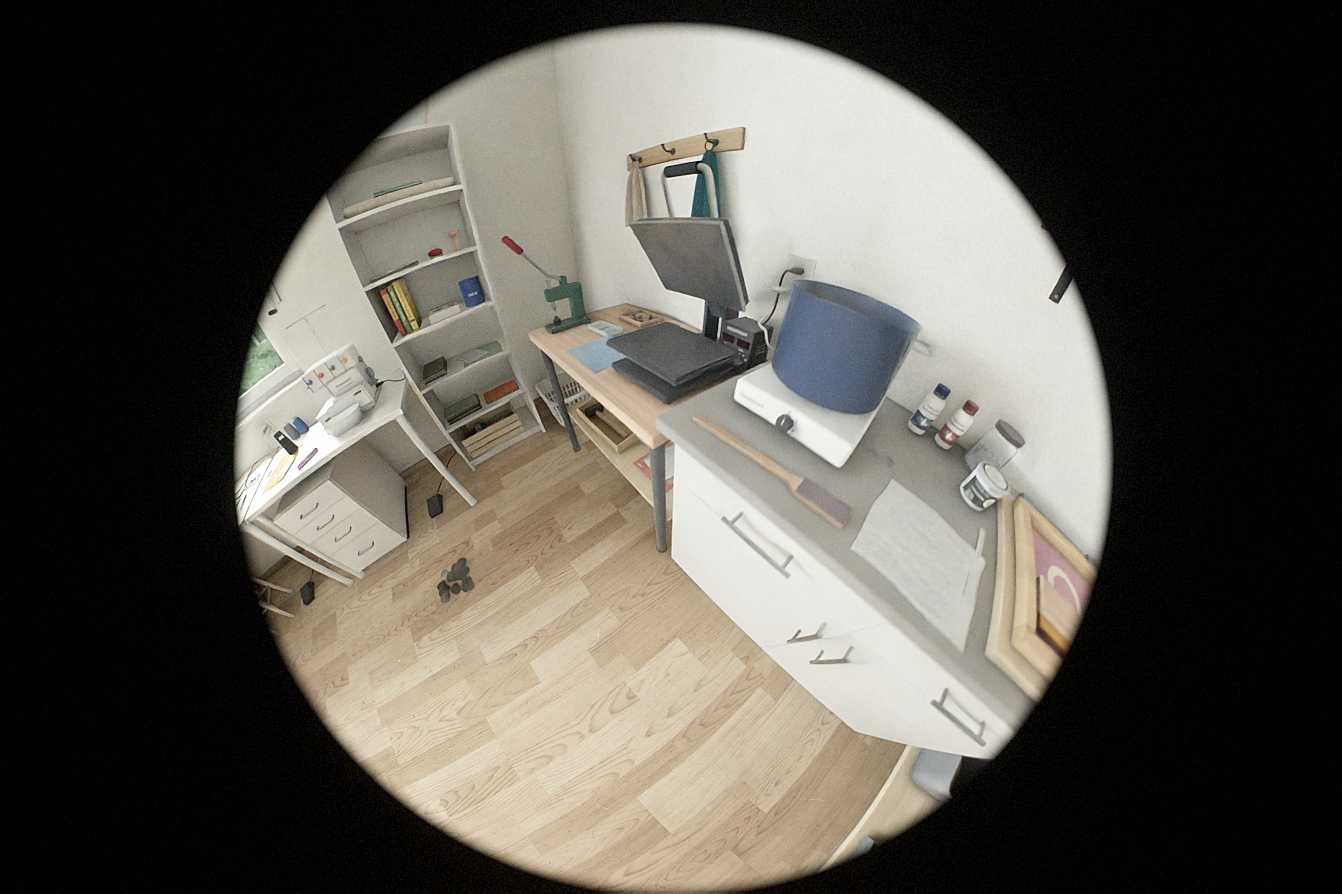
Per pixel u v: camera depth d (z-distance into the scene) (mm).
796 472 406
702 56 298
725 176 559
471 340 1293
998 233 210
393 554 1046
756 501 378
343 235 416
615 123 628
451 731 571
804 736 649
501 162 780
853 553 309
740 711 740
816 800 467
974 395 407
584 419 1319
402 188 483
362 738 405
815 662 482
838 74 196
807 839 362
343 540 770
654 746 654
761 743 650
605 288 1375
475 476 1461
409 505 1275
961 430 405
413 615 859
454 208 785
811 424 402
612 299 1383
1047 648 126
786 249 592
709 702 768
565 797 491
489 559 1114
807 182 432
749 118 391
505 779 496
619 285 1262
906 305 446
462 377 1379
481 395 1449
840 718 631
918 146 217
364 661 640
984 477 314
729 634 948
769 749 631
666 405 646
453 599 953
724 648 910
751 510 472
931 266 355
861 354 317
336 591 814
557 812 445
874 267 454
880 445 456
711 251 450
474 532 1204
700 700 774
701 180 579
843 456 380
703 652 901
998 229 206
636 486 1065
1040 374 261
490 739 591
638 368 713
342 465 759
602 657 875
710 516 616
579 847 360
